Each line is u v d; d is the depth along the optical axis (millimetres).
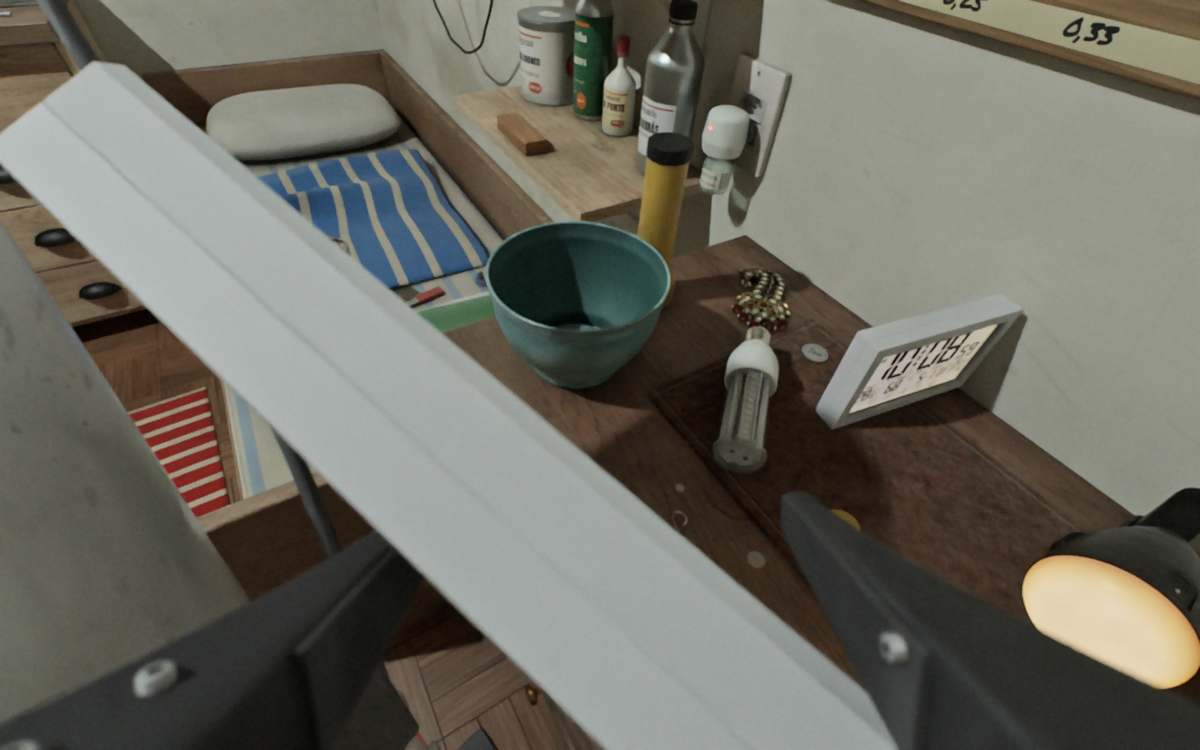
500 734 1040
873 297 593
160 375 1627
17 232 1413
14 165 88
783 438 475
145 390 1582
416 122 1921
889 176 530
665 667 67
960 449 478
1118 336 417
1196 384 388
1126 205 387
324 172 1518
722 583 70
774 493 434
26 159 88
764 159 648
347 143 1743
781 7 567
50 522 112
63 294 1556
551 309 551
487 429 75
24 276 135
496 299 426
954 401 525
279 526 741
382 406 76
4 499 107
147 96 92
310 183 1491
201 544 144
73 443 122
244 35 1835
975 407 521
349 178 1554
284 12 1851
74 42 114
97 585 114
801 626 366
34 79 1252
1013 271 465
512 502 72
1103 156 388
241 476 932
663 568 69
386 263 1344
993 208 461
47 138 89
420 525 71
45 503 112
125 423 142
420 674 1104
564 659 67
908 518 425
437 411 76
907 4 451
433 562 70
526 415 76
